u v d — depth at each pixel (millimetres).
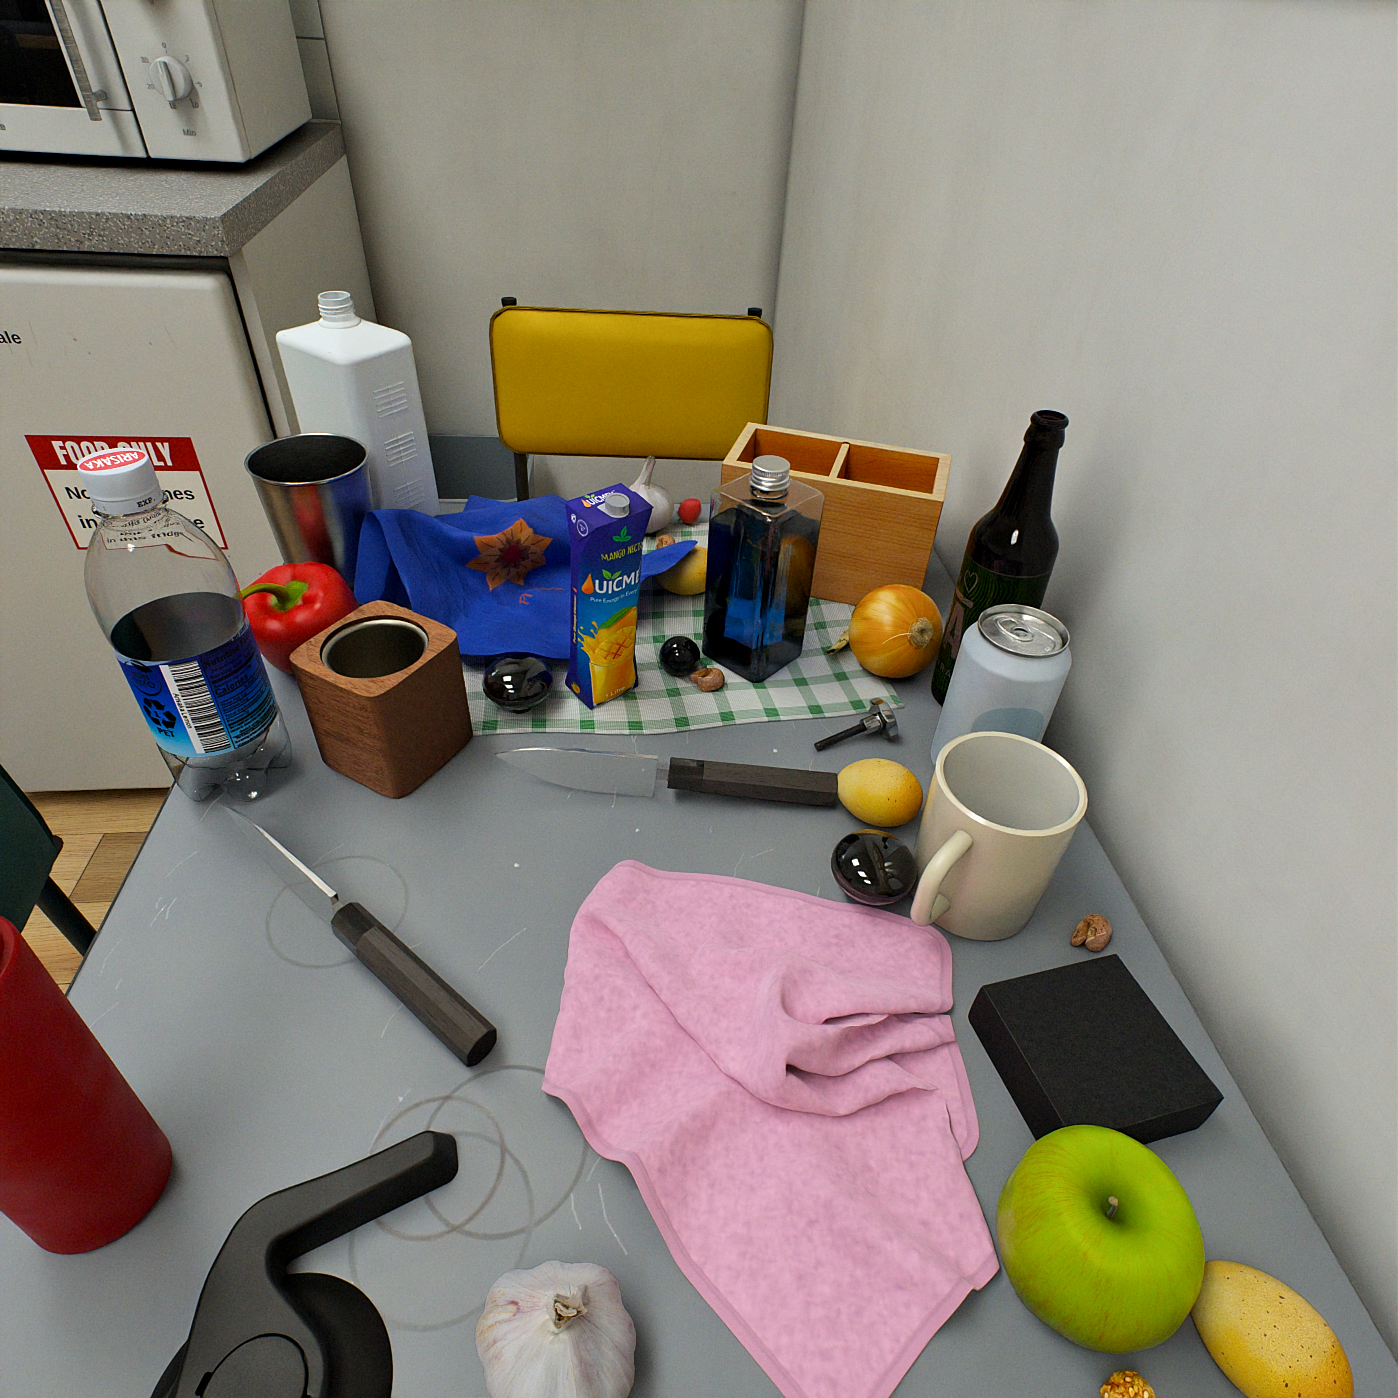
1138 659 556
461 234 1581
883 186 1037
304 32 1386
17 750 1433
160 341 1063
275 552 1249
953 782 536
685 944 508
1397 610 376
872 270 1084
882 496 715
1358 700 396
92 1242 380
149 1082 440
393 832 567
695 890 539
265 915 516
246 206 1062
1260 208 449
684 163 1541
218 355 1078
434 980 459
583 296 1662
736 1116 435
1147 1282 337
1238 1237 409
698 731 652
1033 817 534
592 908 507
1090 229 602
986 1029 465
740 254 1640
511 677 629
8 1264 381
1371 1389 369
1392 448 377
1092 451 603
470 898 530
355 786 595
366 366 709
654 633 741
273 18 1246
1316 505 416
